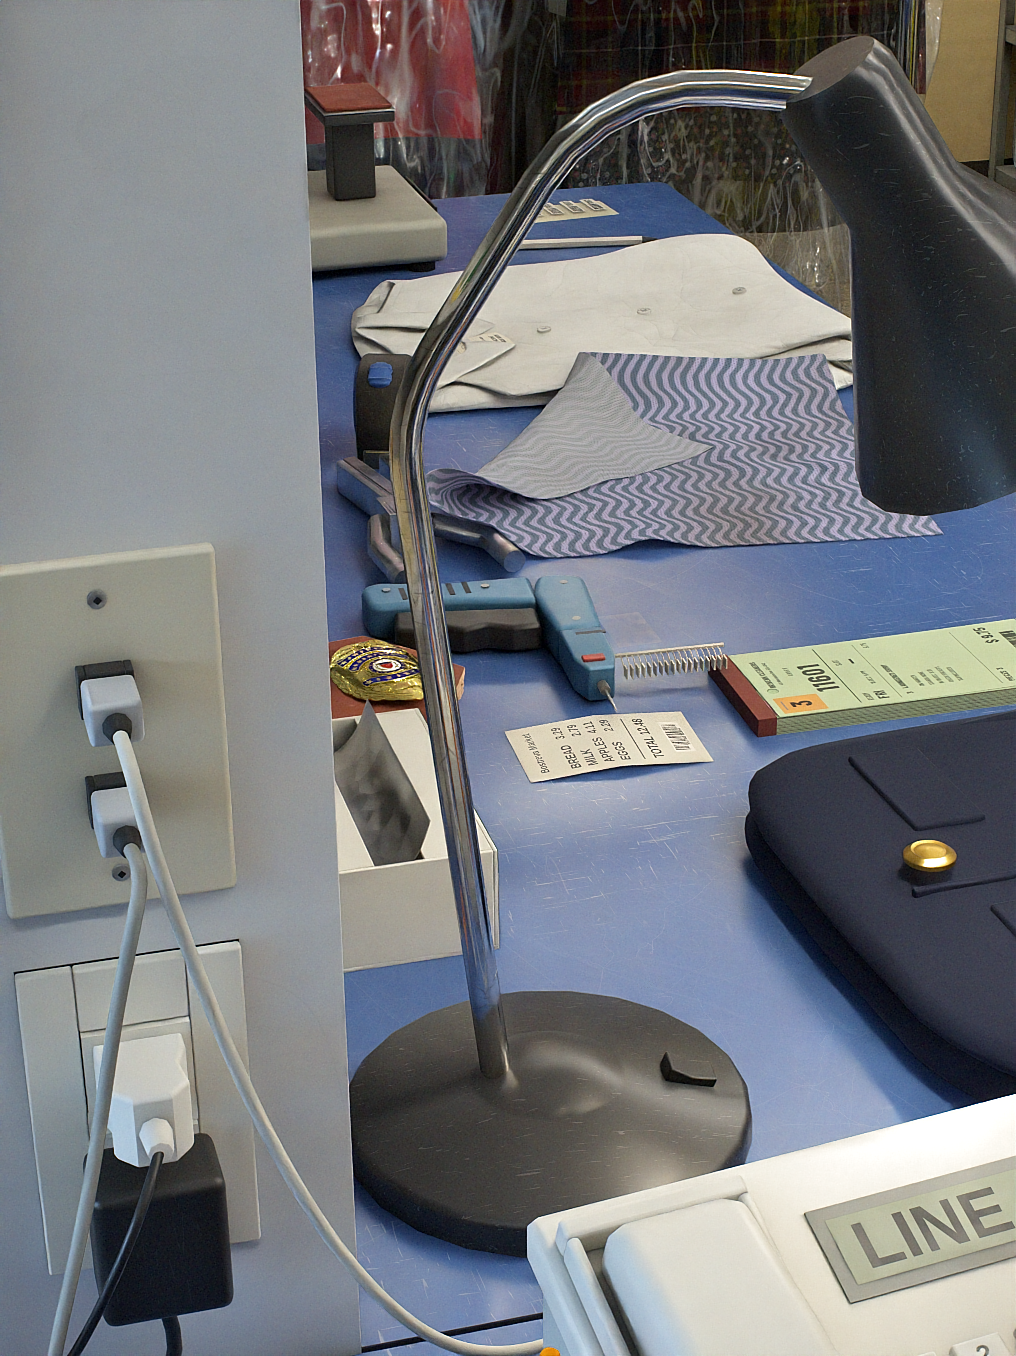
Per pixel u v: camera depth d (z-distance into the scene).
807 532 1.526
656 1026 1.006
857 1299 0.756
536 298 1.921
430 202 2.083
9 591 0.702
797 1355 0.697
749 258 1.954
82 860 0.744
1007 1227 0.781
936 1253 0.771
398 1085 0.968
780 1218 0.775
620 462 1.635
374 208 2.060
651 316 1.865
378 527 1.487
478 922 0.923
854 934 1.044
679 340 1.812
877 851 1.086
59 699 0.720
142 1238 0.768
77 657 0.716
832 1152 0.796
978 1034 0.972
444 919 1.080
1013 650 1.348
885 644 1.357
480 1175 0.916
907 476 0.840
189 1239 0.773
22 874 0.740
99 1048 0.767
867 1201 0.782
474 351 1.804
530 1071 0.950
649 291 1.914
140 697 0.726
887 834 1.099
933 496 0.834
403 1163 0.927
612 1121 0.937
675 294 1.903
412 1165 0.926
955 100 5.414
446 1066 0.972
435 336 0.825
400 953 1.081
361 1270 0.787
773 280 1.910
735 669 1.328
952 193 0.813
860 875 1.072
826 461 1.631
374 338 1.853
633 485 1.600
